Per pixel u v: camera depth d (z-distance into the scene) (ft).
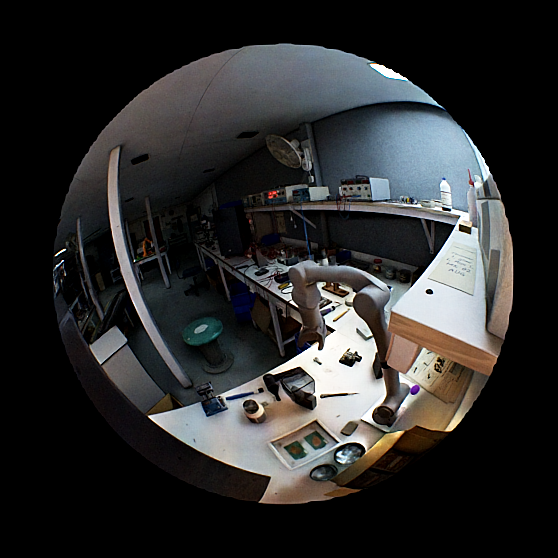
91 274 16.789
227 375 5.624
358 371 2.230
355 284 1.411
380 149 3.730
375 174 4.251
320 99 3.186
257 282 5.451
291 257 6.270
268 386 2.126
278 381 2.200
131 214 16.306
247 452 1.294
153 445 0.209
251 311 7.577
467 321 0.266
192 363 6.174
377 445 0.906
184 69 0.732
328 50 0.689
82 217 5.099
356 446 1.175
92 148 0.996
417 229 3.835
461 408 0.685
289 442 1.413
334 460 1.077
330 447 1.260
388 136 3.307
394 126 2.969
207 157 7.413
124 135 1.961
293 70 1.736
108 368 2.315
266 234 9.572
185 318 9.266
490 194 0.176
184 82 1.290
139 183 6.871
